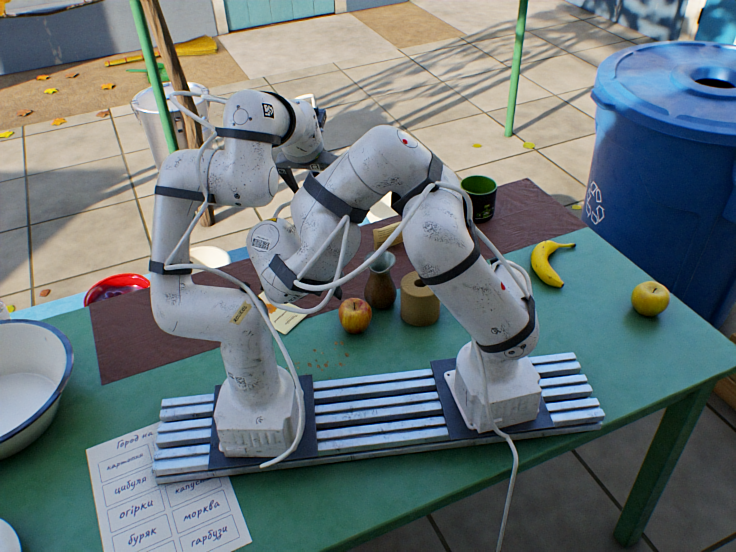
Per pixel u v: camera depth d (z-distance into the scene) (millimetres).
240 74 4273
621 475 1865
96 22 4468
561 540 1721
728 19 3943
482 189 1614
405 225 736
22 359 1246
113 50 4620
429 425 1078
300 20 5065
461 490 1033
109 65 4451
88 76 4343
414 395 1127
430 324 1325
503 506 1804
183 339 1315
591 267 1448
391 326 1324
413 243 765
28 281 2655
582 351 1252
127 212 3028
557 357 1184
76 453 1110
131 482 1061
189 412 1116
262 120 870
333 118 3711
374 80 4108
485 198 1536
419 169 807
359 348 1279
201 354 1282
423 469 1062
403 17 5040
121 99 4033
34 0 4241
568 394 1119
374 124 3635
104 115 3839
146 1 2254
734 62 2017
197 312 904
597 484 1846
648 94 1861
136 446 1116
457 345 1276
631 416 1139
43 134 3688
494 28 4767
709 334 1275
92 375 1249
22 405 1192
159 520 1007
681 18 4246
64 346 1171
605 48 4390
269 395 1007
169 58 2411
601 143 2039
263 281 896
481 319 819
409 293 1274
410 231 769
